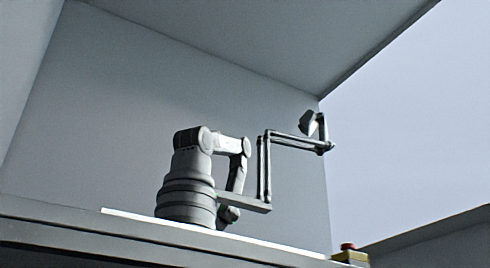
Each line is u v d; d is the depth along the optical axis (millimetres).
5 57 980
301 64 2535
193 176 1071
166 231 756
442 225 1597
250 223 2058
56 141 1766
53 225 675
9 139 1598
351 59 2490
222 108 2320
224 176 2110
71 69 1960
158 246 746
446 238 1672
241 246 823
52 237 666
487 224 1544
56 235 670
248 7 2175
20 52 1183
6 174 1613
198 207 1026
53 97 1851
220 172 2109
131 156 1903
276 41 2375
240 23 2268
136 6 2193
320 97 2779
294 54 2462
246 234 2017
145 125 2016
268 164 1239
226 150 1354
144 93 2101
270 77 2644
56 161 1727
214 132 1274
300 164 2423
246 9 2186
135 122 1996
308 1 2135
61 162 1735
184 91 2238
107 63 2075
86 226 689
